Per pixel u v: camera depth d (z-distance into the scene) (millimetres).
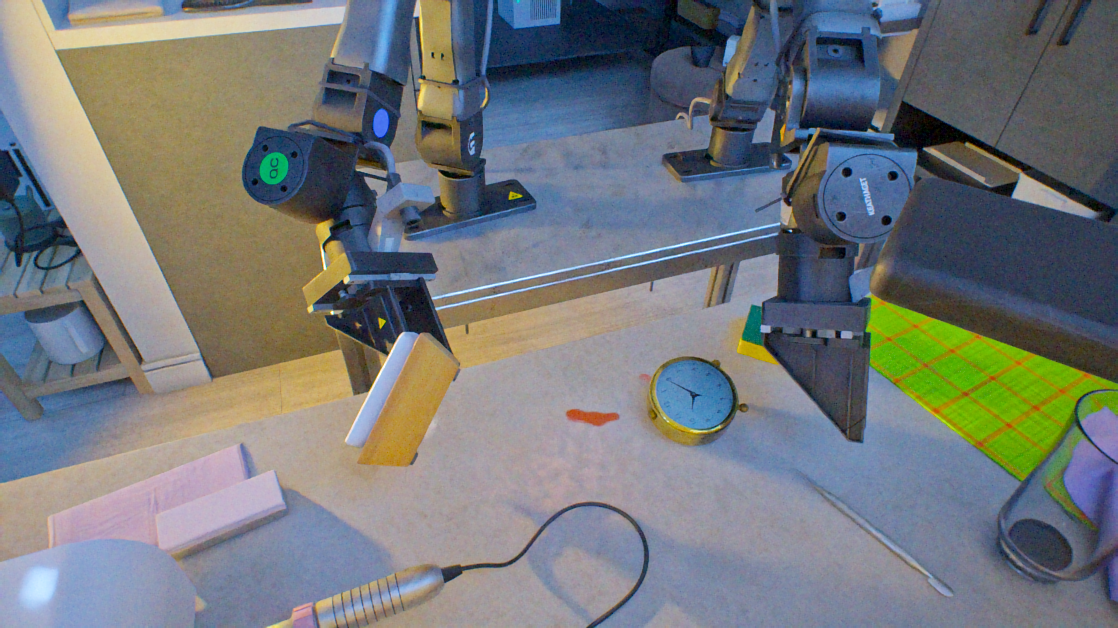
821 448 564
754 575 474
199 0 1149
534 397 606
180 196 1312
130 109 1182
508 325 1792
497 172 943
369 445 425
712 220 850
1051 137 1584
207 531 473
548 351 654
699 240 814
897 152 401
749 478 539
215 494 496
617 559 483
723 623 447
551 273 759
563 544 491
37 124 1145
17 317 1793
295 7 1192
